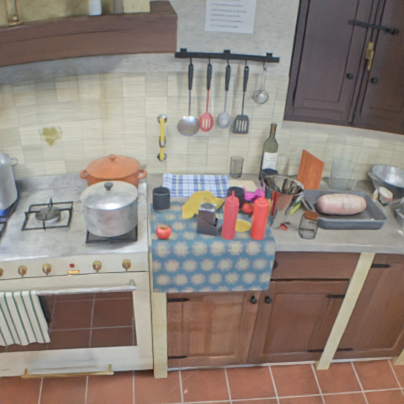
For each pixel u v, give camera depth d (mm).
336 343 2292
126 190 1639
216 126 1880
